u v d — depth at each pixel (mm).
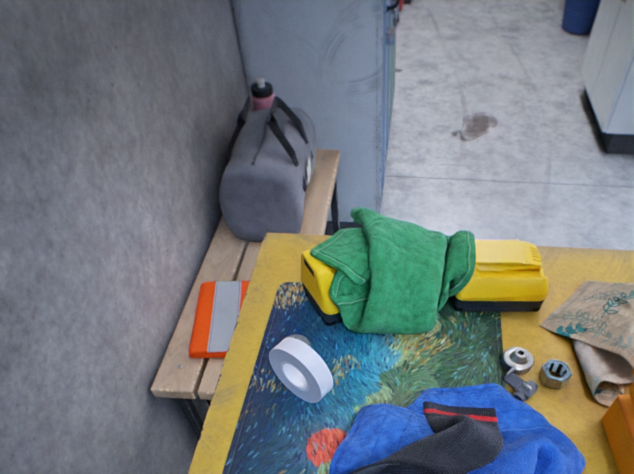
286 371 533
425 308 574
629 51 2203
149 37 1045
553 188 2363
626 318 583
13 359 728
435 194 2324
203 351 1149
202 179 1355
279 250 697
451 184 2373
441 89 2939
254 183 1258
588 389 564
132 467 1080
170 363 1153
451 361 584
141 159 1042
